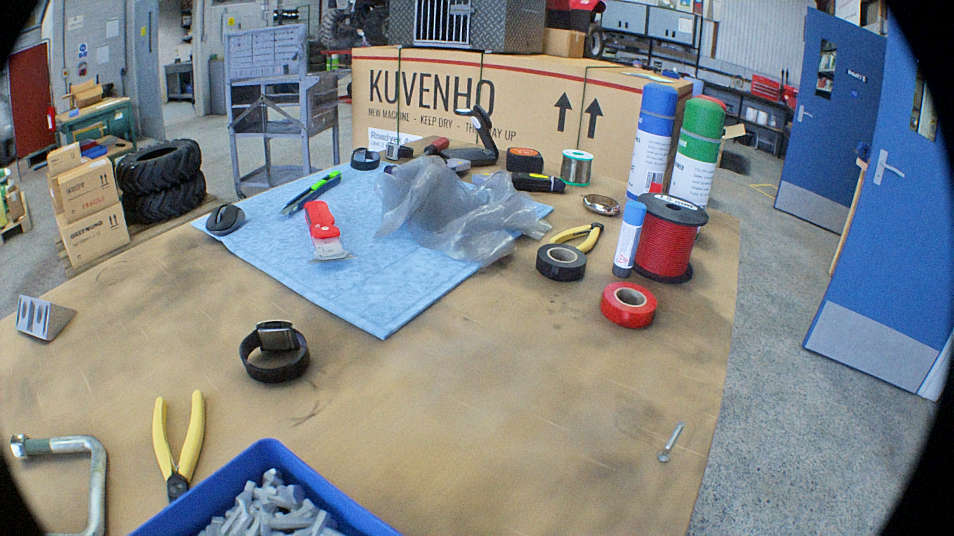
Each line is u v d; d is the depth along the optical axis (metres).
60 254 1.894
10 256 2.068
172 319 0.411
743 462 1.214
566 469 0.296
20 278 1.847
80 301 0.414
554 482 0.286
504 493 0.278
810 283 2.332
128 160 2.169
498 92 2.327
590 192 0.800
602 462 0.301
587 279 0.531
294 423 0.318
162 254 0.529
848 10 3.105
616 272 0.538
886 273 1.339
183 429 0.292
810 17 2.589
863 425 1.245
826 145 2.999
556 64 2.088
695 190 0.593
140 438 0.273
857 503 0.924
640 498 0.270
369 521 0.220
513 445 0.316
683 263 0.532
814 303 2.117
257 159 3.843
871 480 0.988
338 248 0.526
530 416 0.342
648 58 7.014
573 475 0.291
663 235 0.516
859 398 1.391
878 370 1.464
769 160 5.623
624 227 0.512
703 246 0.634
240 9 5.789
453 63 2.395
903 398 1.321
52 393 0.281
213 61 5.647
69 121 2.065
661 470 0.290
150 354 0.360
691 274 0.546
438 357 0.400
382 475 0.286
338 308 0.446
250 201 0.685
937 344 1.176
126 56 4.458
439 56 2.422
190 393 0.327
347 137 4.522
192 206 2.465
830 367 1.605
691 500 0.262
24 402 0.257
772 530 0.949
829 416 1.334
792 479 1.106
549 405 0.353
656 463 0.296
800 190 3.336
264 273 0.505
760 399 1.475
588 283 0.523
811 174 3.205
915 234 1.178
